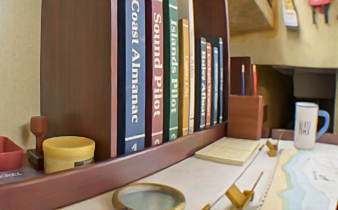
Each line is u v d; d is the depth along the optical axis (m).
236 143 0.485
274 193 0.229
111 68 0.331
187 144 0.443
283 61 1.014
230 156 0.403
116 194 0.281
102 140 0.346
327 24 0.724
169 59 0.441
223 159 0.399
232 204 0.250
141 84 0.388
